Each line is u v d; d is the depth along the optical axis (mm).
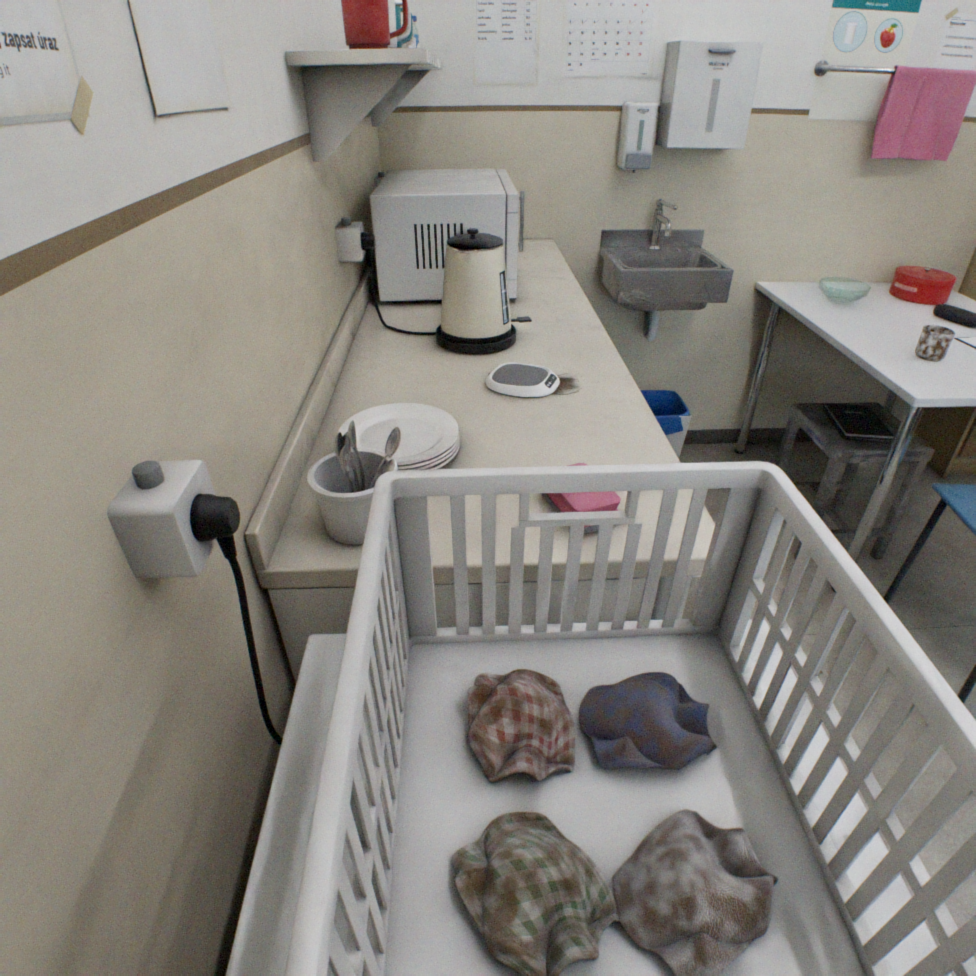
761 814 519
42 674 366
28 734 350
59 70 385
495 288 1256
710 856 470
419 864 489
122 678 454
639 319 2389
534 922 432
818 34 1864
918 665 375
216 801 612
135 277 487
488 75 1906
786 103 1975
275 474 814
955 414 2400
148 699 491
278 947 450
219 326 661
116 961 421
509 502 860
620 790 540
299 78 1003
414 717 605
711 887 438
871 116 1998
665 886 443
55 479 385
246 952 446
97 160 433
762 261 2275
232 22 699
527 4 1803
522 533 598
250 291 761
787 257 2269
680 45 1766
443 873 483
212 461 636
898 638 393
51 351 383
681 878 439
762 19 1839
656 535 606
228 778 646
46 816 361
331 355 1152
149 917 471
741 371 2531
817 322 1931
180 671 549
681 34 1859
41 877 352
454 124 1984
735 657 648
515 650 675
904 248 2259
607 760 548
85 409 419
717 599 662
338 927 462
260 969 437
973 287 2280
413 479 558
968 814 1334
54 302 386
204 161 623
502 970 427
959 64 1912
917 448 1818
